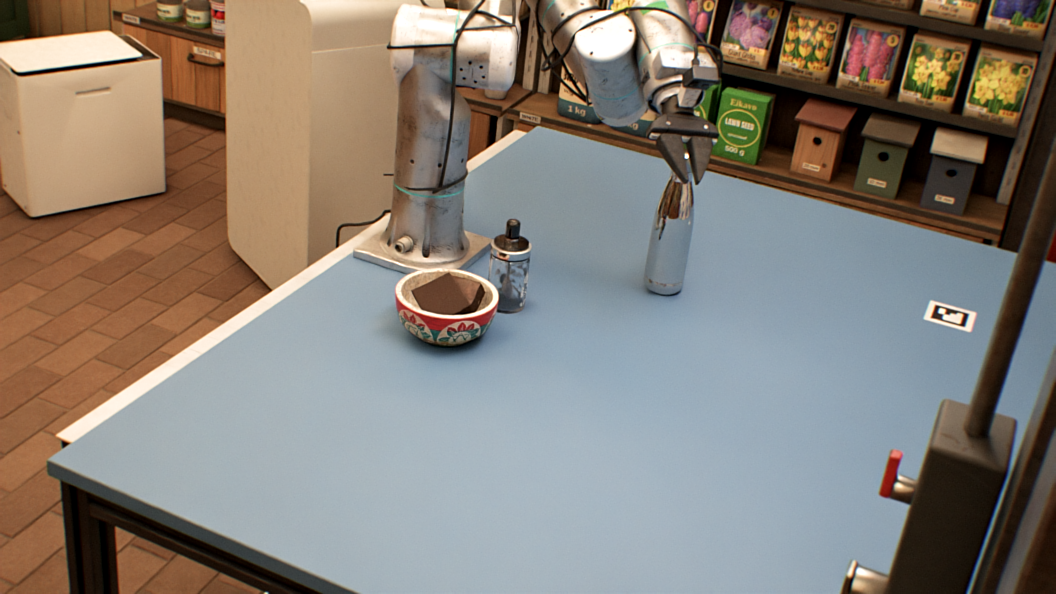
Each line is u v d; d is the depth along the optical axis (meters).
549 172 2.693
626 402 1.950
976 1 3.585
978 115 3.651
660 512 1.722
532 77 4.292
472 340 2.068
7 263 3.664
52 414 3.048
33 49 3.844
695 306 2.238
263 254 3.640
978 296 2.373
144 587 2.574
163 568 2.626
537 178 2.660
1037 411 0.791
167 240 3.869
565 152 2.797
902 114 3.871
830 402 2.004
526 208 2.526
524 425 1.871
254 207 3.627
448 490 1.721
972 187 3.874
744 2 3.914
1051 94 3.692
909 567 0.869
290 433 1.801
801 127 3.802
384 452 1.782
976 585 0.861
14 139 3.843
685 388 2.001
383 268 2.253
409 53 2.089
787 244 2.493
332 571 1.561
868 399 2.022
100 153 3.940
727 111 3.878
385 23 3.206
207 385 1.886
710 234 2.500
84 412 3.067
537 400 1.932
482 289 2.067
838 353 2.140
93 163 3.940
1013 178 3.786
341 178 3.337
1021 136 3.735
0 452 2.907
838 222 2.607
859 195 3.738
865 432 1.939
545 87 4.288
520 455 1.806
